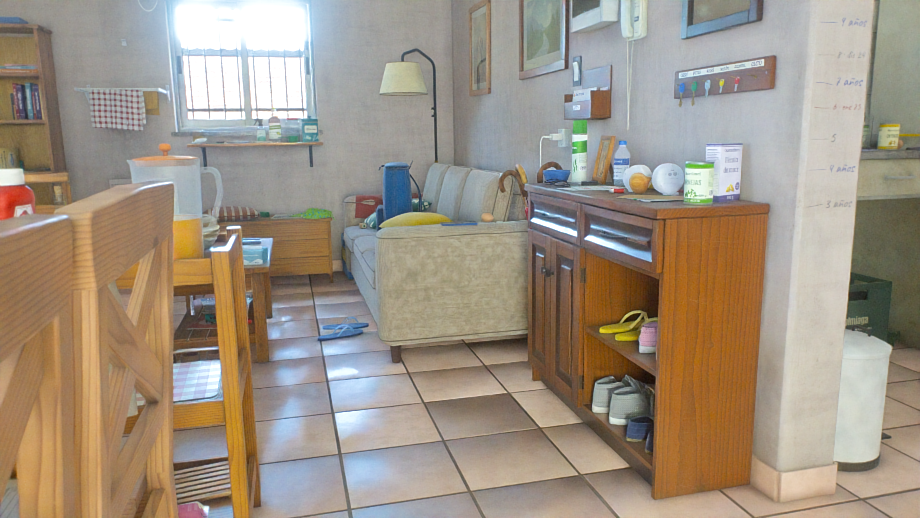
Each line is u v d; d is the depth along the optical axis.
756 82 1.792
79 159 4.511
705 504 1.824
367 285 3.535
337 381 2.783
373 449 2.177
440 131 5.098
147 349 0.948
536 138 3.434
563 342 2.366
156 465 1.096
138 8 4.448
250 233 4.474
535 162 3.468
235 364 1.397
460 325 2.987
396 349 2.976
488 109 4.210
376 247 2.888
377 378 2.811
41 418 0.588
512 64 3.722
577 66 2.881
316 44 4.767
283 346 3.261
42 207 1.349
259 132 4.655
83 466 0.680
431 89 5.027
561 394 2.543
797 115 1.677
